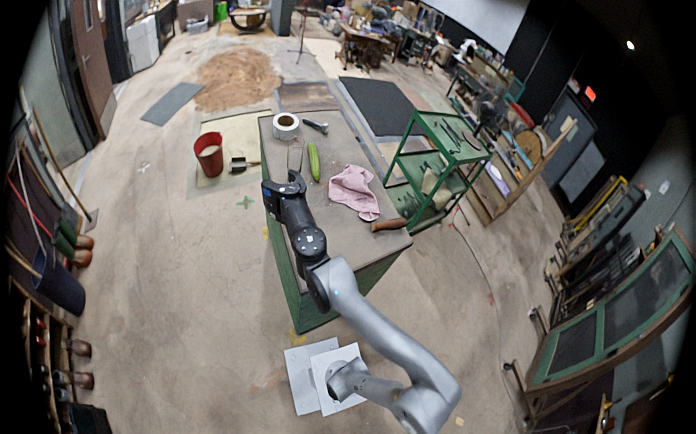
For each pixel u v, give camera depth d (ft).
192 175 5.113
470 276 6.087
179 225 4.278
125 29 4.722
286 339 3.901
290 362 3.648
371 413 3.508
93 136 3.808
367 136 8.280
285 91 8.557
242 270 4.340
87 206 3.036
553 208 12.382
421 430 0.555
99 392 1.295
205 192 4.995
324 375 1.851
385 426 3.399
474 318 5.309
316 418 3.222
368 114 9.218
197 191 4.924
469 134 4.723
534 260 7.737
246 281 4.248
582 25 6.377
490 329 5.229
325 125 2.979
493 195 7.764
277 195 1.518
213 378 2.985
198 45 9.832
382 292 5.059
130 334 2.519
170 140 5.466
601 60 5.944
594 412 1.470
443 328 4.932
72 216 2.253
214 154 4.835
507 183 7.761
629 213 3.417
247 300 4.048
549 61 10.919
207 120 6.412
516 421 3.644
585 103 8.776
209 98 7.081
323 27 16.566
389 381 0.973
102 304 2.356
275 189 1.509
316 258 1.176
